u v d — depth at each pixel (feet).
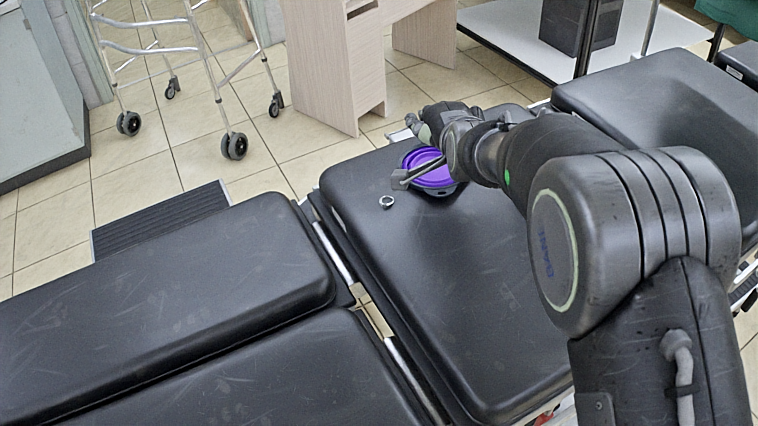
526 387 1.802
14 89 6.166
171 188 6.982
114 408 1.803
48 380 1.886
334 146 7.398
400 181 1.830
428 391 2.075
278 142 7.557
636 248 0.646
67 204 6.908
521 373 1.843
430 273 2.206
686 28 8.315
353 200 2.541
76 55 8.015
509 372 1.850
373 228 2.402
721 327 0.615
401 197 2.533
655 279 0.640
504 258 2.240
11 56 5.864
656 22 8.453
